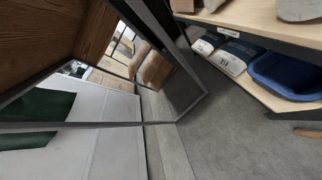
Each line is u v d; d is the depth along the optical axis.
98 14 0.446
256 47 0.364
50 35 0.277
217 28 0.266
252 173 0.365
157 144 0.837
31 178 0.372
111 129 0.788
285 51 0.147
